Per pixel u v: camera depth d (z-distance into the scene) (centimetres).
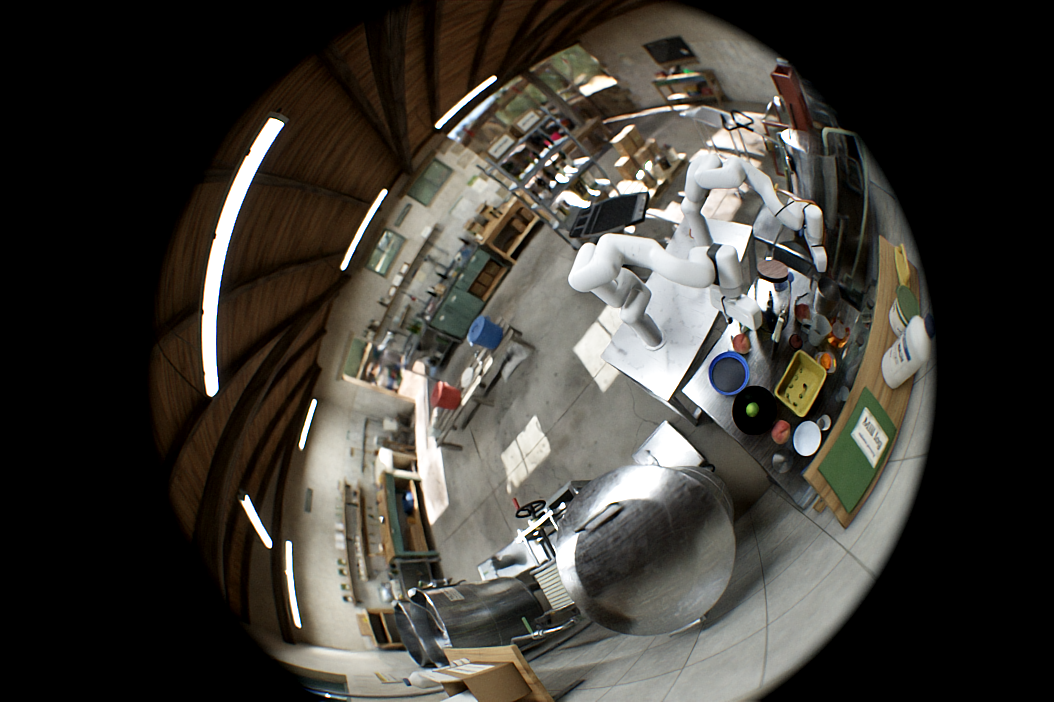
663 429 158.1
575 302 286.6
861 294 52.0
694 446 148.1
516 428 286.0
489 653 34.4
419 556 309.1
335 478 335.7
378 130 131.5
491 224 394.8
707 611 27.6
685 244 108.7
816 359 51.1
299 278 195.0
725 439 133.3
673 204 221.5
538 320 326.0
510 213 375.1
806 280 57.1
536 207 250.7
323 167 109.2
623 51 168.6
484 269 442.7
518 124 165.5
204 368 29.0
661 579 35.8
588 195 254.2
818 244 37.3
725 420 75.5
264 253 100.7
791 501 51.2
